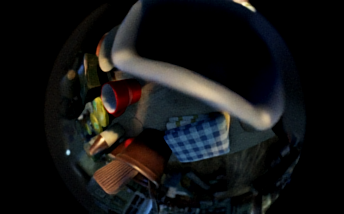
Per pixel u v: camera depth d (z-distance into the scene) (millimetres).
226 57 136
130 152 170
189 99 206
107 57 126
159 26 84
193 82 65
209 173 1476
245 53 91
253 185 1209
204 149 191
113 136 272
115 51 64
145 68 69
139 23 56
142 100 244
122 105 174
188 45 149
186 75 68
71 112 1158
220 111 195
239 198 1841
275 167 876
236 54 116
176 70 71
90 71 156
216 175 1223
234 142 216
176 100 216
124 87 169
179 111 226
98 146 204
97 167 3522
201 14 51
